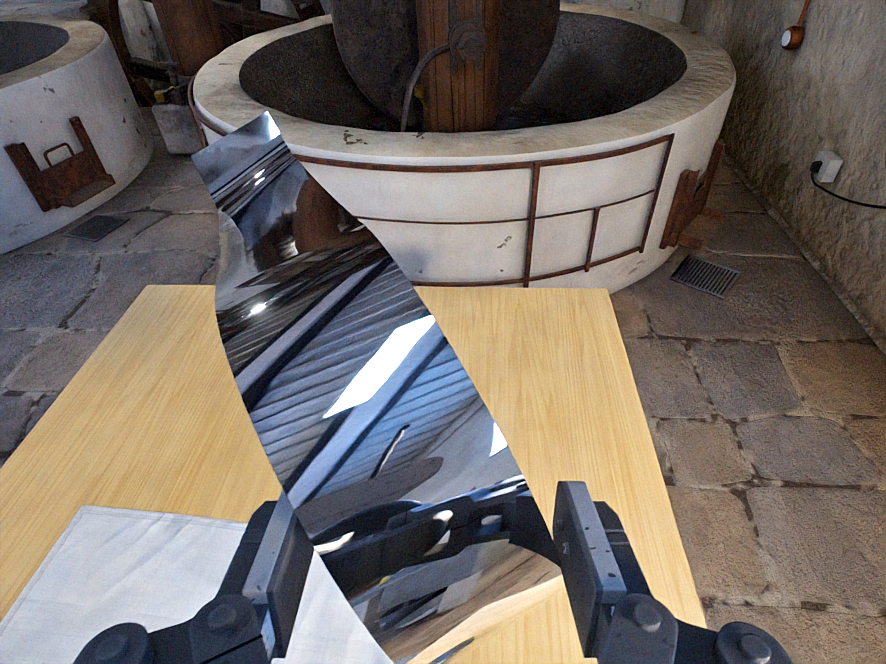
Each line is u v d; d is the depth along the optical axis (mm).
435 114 2323
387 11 2321
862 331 1714
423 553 122
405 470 120
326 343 129
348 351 127
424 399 123
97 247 2276
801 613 1088
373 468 119
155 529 510
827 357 1632
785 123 2209
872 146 1719
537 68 2586
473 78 2198
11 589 472
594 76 2683
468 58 2042
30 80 2181
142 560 487
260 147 292
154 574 477
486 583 131
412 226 1596
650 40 2407
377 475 119
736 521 1242
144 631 100
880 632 1056
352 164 1478
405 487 120
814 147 2016
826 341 1689
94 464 571
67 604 460
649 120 1575
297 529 128
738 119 2609
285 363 127
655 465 545
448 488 122
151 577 475
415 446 121
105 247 2273
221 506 527
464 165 1435
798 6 2130
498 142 1484
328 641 431
